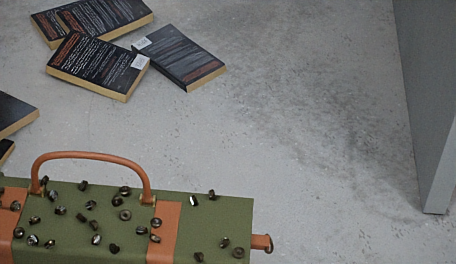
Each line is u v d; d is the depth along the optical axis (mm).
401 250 1356
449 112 1276
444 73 1328
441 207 1394
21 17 1770
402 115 1599
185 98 1604
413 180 1473
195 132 1536
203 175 1457
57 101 1580
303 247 1350
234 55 1710
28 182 990
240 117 1572
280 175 1466
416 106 1522
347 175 1474
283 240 1359
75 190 985
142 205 971
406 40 1666
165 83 1634
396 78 1681
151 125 1544
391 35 1788
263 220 1388
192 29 1768
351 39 1770
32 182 959
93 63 1609
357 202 1428
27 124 1530
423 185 1414
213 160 1485
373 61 1718
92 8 1726
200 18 1799
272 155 1502
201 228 952
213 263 918
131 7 1740
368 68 1700
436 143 1345
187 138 1523
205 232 948
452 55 1285
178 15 1803
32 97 1585
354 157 1508
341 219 1398
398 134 1559
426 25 1490
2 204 960
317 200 1427
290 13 1829
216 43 1736
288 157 1500
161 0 1841
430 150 1383
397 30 1775
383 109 1609
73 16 1705
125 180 1439
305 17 1821
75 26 1689
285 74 1673
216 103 1598
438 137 1334
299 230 1376
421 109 1477
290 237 1364
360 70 1694
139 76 1609
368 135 1553
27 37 1720
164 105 1587
